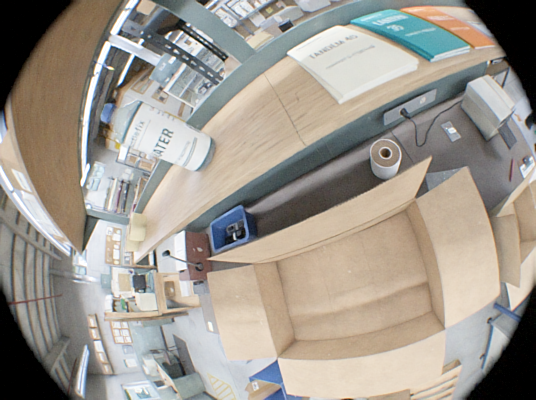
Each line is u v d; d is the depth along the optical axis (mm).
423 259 346
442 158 352
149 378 1661
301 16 387
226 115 325
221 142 302
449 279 192
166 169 494
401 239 421
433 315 233
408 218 420
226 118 320
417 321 269
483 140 190
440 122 352
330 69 166
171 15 250
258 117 250
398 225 439
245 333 478
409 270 373
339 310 486
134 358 2004
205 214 908
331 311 501
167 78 1500
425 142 402
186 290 2311
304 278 609
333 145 582
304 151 588
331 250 576
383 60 117
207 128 370
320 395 253
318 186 676
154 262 4328
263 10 1240
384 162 429
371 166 523
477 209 161
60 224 195
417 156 427
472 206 175
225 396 1467
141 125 184
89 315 1635
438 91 292
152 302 1542
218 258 442
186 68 1809
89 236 529
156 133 208
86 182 3109
